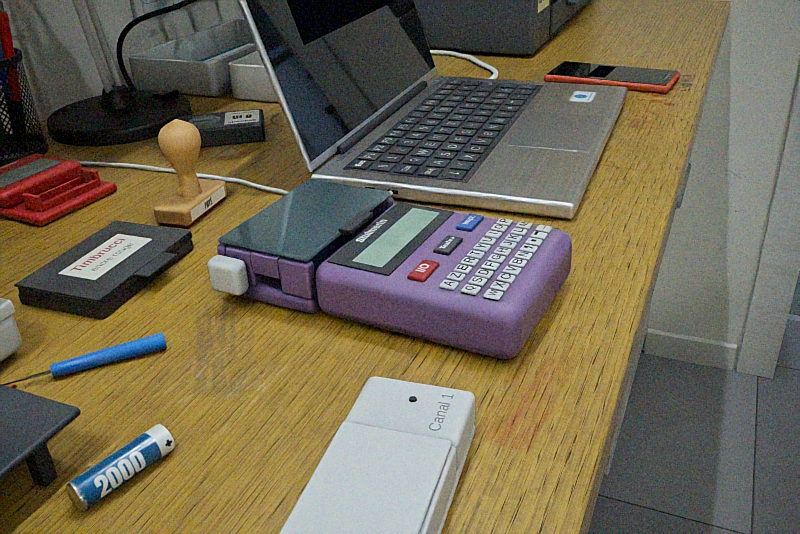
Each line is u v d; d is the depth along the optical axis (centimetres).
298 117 61.7
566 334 43.5
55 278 48.9
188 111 81.8
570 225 55.7
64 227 59.3
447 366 41.3
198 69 88.3
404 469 30.6
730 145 138.2
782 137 134.0
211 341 44.5
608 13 122.2
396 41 79.5
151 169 69.1
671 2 127.8
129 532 32.1
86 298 46.5
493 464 34.6
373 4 75.9
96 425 38.3
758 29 127.6
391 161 64.0
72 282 48.3
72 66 87.4
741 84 132.7
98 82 91.3
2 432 33.6
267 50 59.2
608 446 38.1
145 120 77.5
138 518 32.7
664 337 161.0
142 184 66.5
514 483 33.6
